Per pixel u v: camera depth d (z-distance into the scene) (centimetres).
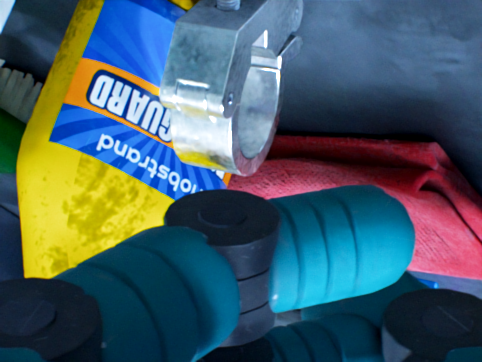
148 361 20.5
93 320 19.5
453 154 60.3
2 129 67.4
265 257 22.7
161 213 50.1
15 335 19.0
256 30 44.7
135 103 49.6
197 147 45.4
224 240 22.3
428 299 26.6
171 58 43.5
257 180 66.8
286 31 48.4
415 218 66.0
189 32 43.4
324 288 23.6
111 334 19.9
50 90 49.8
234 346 25.1
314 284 23.4
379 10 48.4
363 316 26.7
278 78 48.7
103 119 48.7
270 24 46.2
